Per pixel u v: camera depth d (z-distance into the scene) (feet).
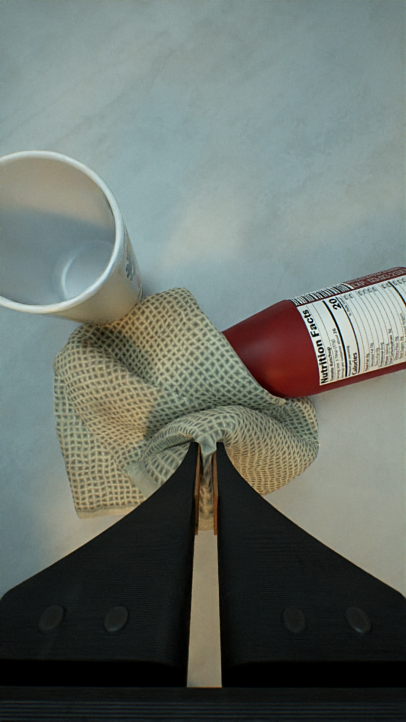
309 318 0.654
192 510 0.279
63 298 0.734
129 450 0.817
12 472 0.828
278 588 0.196
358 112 0.951
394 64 0.968
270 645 0.165
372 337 0.634
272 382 0.675
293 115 0.932
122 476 0.832
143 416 0.703
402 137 0.961
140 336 0.753
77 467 0.804
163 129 0.897
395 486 0.918
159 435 0.616
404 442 0.925
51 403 0.843
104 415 0.748
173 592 0.195
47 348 0.847
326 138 0.939
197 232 0.894
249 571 0.209
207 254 0.894
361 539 0.903
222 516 0.268
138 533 0.243
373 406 0.921
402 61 0.970
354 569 0.212
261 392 0.651
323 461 0.902
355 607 0.183
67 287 0.740
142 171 0.887
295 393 0.704
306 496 0.894
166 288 0.881
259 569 0.210
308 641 0.167
